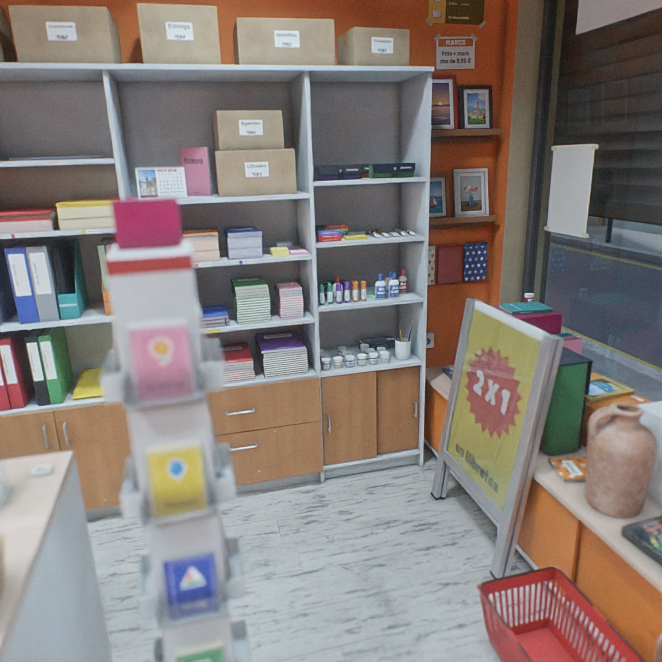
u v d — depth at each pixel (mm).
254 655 1888
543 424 2004
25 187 2449
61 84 2373
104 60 2116
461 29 2749
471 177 2965
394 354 2927
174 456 1169
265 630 1986
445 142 2880
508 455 2144
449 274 3094
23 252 2239
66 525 1408
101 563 2346
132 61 2434
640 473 1719
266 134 2389
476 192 2983
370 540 2435
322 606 2085
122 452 2535
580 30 2498
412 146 2661
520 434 2056
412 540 2427
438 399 2889
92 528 2573
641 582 1637
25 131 2389
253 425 2660
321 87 2640
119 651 1919
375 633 1960
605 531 1732
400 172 2563
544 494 2041
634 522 1717
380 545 2402
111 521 2619
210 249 2419
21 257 2242
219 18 2471
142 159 2534
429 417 3032
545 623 1954
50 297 2313
